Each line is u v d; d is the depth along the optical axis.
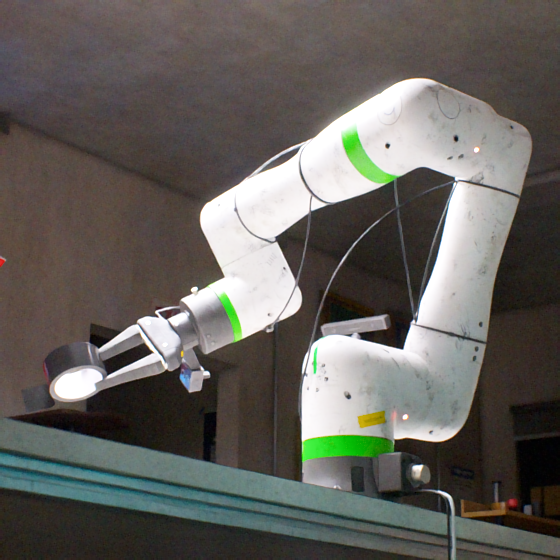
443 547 2.153
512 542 2.291
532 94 6.187
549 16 5.490
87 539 2.238
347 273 8.503
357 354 2.097
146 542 2.270
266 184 2.320
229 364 7.506
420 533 2.091
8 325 6.303
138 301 7.002
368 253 8.377
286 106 6.341
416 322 2.233
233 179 7.227
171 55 5.857
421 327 2.229
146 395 8.745
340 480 2.035
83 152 6.873
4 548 2.382
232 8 5.457
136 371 2.321
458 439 9.192
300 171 2.251
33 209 6.545
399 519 2.032
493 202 2.215
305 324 8.077
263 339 7.745
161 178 7.225
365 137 2.143
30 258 6.478
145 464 1.621
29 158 6.580
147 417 8.696
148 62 5.924
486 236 2.219
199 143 6.770
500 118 2.219
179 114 6.441
